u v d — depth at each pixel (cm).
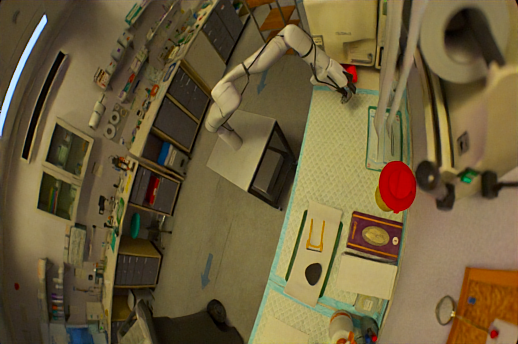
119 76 174.4
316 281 58.8
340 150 71.6
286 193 173.2
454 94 16.1
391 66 22.2
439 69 12.7
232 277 174.1
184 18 237.1
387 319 38.8
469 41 7.3
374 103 68.3
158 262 225.3
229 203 203.3
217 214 207.4
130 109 201.7
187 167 262.6
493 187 7.4
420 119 43.1
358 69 76.9
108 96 166.9
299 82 204.6
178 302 199.1
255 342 63.6
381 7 41.1
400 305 33.8
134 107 206.9
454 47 9.8
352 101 74.3
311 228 67.5
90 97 143.3
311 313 57.9
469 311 7.7
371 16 46.7
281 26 184.4
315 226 67.9
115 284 158.8
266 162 156.8
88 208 159.4
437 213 27.0
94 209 168.2
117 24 146.8
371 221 52.0
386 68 25.9
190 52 215.9
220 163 125.6
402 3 12.0
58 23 70.5
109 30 139.7
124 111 193.0
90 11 104.6
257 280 160.7
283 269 69.1
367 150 64.9
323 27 62.5
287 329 59.7
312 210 68.5
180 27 236.3
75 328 152.5
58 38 78.4
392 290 41.4
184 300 195.3
